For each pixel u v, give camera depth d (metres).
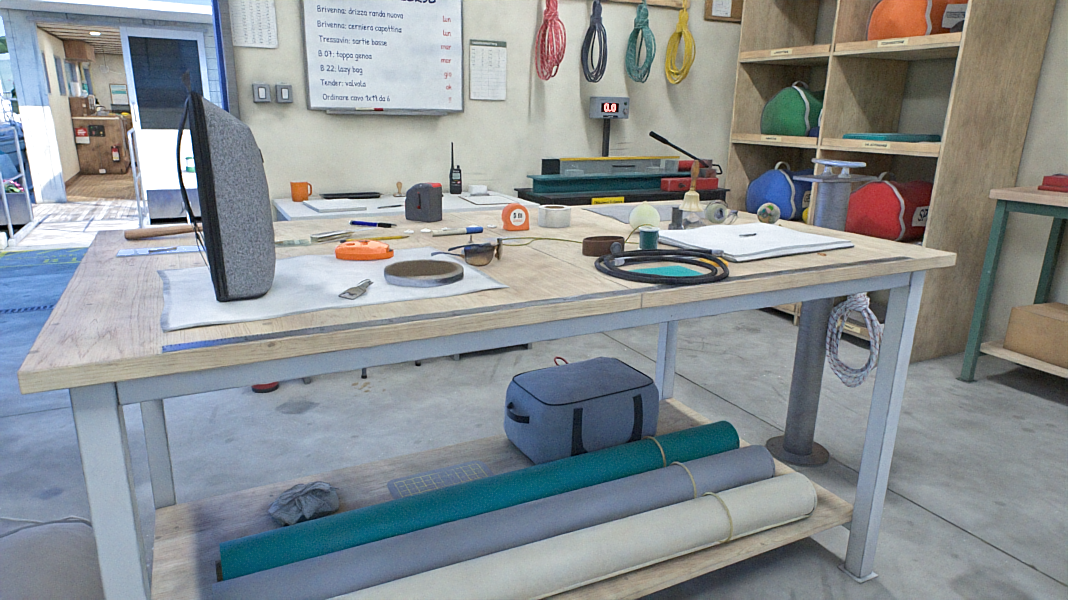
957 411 2.872
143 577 0.965
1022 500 2.222
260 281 1.091
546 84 3.771
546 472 1.798
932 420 2.782
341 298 1.119
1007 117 3.255
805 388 2.383
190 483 2.217
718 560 1.628
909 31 3.267
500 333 1.133
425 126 3.521
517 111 3.732
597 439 2.016
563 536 1.528
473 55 3.534
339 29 3.200
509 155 3.777
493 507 1.707
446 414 2.741
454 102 3.537
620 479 1.769
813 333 2.328
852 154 3.824
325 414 2.721
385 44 3.310
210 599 1.472
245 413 2.718
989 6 2.994
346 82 3.272
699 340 3.685
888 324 1.663
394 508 1.621
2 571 1.307
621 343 3.612
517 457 2.084
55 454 2.385
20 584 1.294
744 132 4.310
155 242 1.533
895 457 2.476
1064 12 3.175
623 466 1.883
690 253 1.456
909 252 1.589
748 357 3.445
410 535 1.519
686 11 3.887
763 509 1.698
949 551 1.954
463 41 3.501
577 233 1.751
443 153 3.601
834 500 1.892
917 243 3.394
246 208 1.054
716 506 1.661
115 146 10.975
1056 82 3.229
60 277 4.719
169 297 1.105
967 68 3.034
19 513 2.047
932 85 3.744
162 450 1.765
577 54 3.810
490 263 1.396
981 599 1.766
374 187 3.481
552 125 3.850
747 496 1.704
